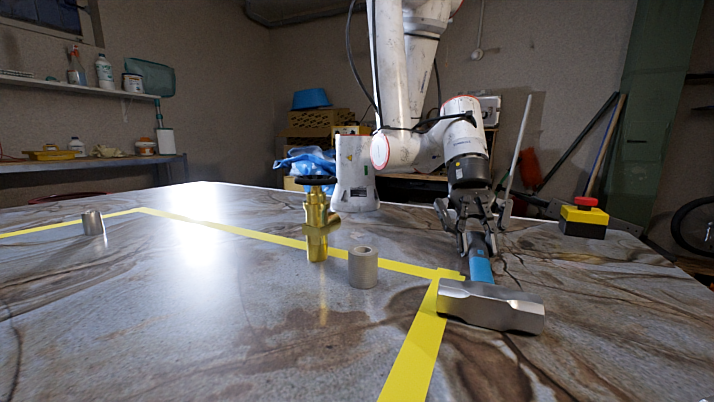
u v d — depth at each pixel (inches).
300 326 11.85
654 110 70.71
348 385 9.05
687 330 11.95
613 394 8.87
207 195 38.49
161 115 90.58
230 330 11.57
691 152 75.12
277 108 135.52
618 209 77.39
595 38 79.54
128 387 8.92
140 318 12.29
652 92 70.29
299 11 119.44
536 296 11.73
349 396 8.66
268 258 18.52
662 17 67.28
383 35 22.96
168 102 93.98
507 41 88.93
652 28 68.33
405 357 10.22
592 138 83.79
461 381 9.25
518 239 22.64
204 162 107.68
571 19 81.12
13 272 16.33
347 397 8.63
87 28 77.63
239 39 115.81
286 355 10.27
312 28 119.19
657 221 80.65
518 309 11.23
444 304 12.29
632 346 10.96
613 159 77.26
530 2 84.61
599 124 82.50
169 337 11.14
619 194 76.59
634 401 8.65
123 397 8.58
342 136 29.84
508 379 9.36
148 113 89.06
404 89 23.24
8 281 15.33
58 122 71.43
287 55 127.38
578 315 12.85
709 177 74.48
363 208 30.45
